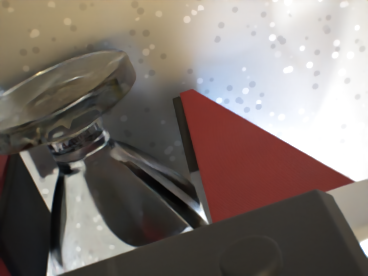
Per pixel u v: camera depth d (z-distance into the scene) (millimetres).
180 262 66
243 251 61
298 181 101
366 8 152
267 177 104
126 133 156
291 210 67
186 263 65
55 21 141
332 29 153
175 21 146
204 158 116
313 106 161
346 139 167
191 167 117
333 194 89
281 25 150
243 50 152
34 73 145
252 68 154
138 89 151
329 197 69
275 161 108
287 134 164
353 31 154
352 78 160
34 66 145
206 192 106
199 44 149
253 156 111
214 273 63
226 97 156
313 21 151
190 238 68
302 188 99
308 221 65
